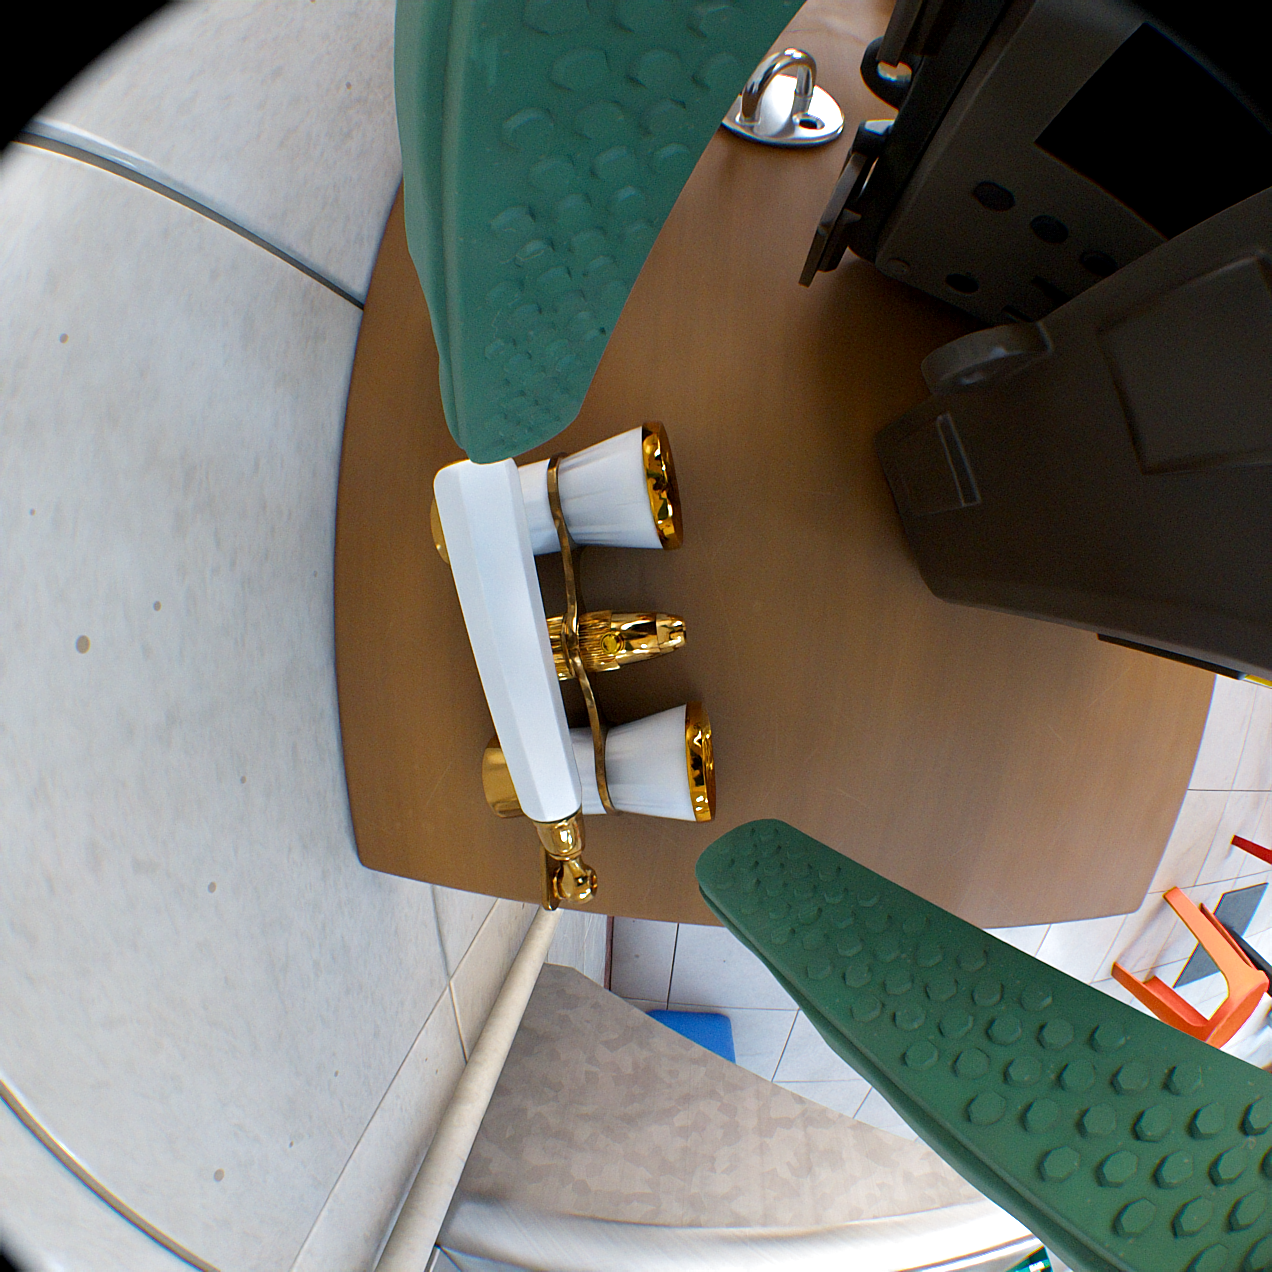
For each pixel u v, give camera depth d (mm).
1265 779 864
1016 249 61
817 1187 236
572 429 120
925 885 143
